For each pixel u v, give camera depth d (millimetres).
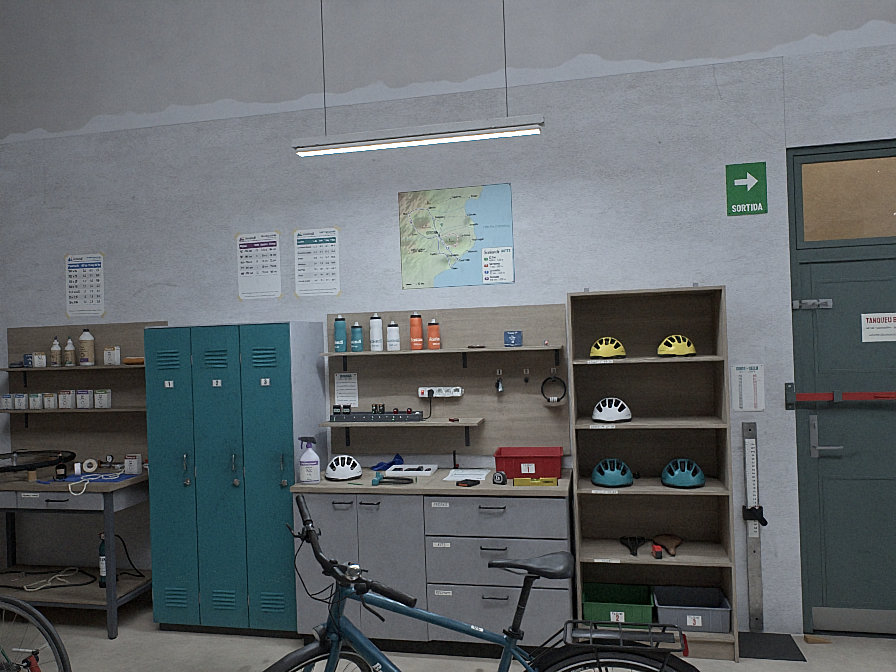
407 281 4311
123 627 4252
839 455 3824
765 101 3865
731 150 3904
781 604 3859
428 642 3748
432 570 3679
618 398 4031
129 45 4726
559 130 4108
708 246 3933
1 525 4968
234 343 4021
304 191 4457
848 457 3815
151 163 4694
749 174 3880
